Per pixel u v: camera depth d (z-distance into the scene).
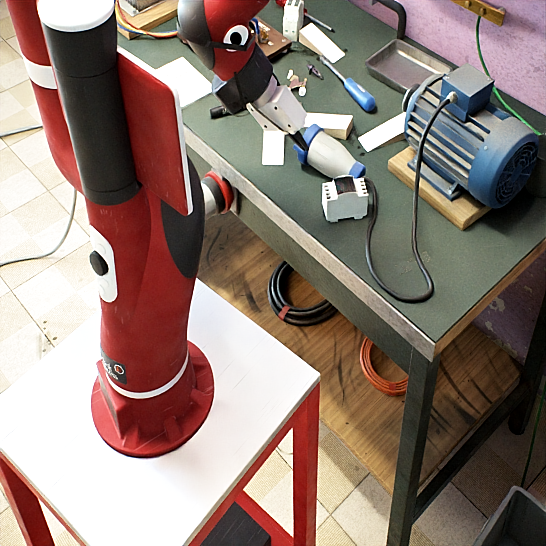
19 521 1.407
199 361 1.267
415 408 1.425
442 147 1.412
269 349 1.304
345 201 1.415
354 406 1.895
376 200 1.458
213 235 2.296
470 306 1.302
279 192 1.500
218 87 1.263
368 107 1.646
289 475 2.014
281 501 1.968
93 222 0.975
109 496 1.138
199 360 1.269
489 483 1.996
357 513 1.945
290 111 1.275
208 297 1.383
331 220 1.439
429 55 1.752
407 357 1.376
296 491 1.473
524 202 1.466
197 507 1.122
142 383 1.124
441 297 1.316
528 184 1.474
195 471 1.159
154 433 1.190
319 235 1.420
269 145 1.580
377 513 1.945
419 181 1.401
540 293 1.885
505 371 1.958
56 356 1.305
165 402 1.165
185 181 0.887
